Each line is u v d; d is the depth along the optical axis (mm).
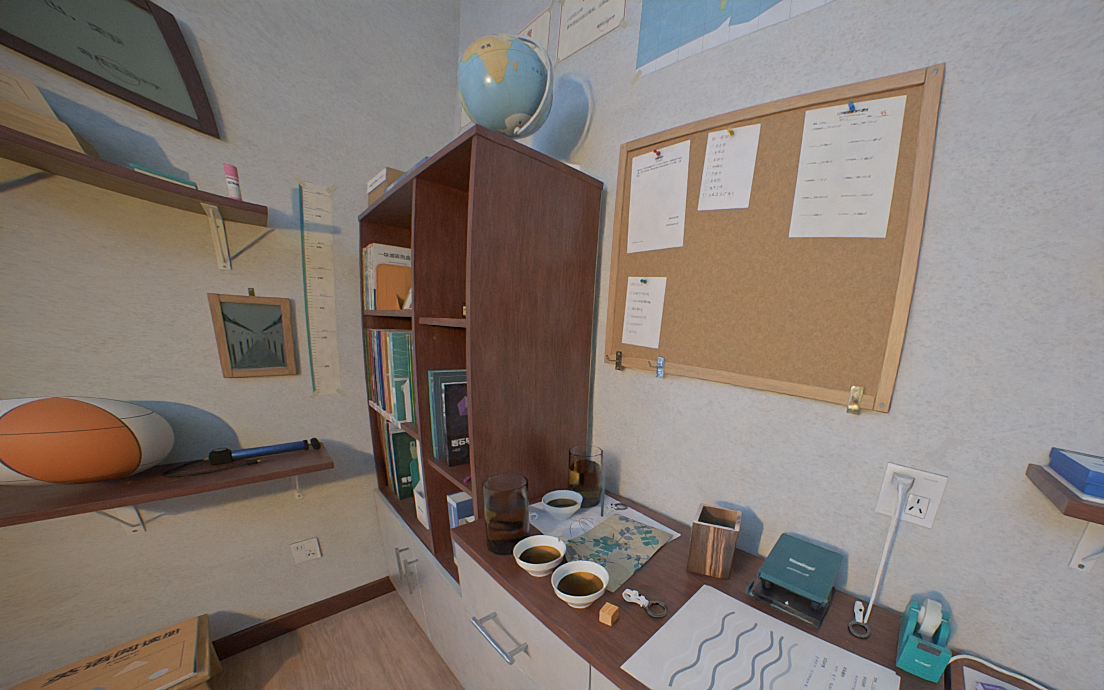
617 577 571
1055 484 332
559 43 808
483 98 598
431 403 848
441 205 765
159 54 702
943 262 444
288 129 851
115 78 678
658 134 661
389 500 1193
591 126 785
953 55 388
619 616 491
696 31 590
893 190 455
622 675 397
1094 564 381
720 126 588
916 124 420
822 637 475
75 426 623
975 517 463
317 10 843
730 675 407
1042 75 347
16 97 597
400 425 972
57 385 694
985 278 418
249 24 773
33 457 601
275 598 1061
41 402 623
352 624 1193
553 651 489
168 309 766
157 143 716
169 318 770
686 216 662
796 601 528
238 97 778
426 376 838
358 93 945
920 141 418
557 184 675
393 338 921
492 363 664
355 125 964
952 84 394
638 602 514
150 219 725
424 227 750
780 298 582
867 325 509
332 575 1206
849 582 588
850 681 401
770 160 550
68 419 621
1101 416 363
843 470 572
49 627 761
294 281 956
